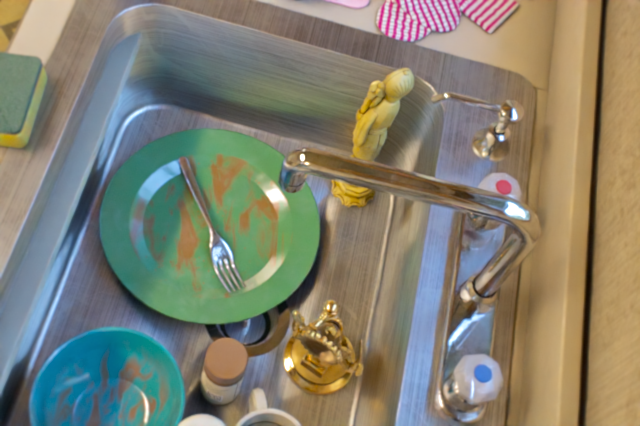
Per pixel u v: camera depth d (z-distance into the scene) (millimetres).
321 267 1107
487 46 1094
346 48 1047
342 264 1114
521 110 957
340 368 1027
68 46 977
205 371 940
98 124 986
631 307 754
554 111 1025
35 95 915
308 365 1008
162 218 1093
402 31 1073
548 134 1024
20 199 881
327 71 1071
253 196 1131
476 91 1053
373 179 738
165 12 1037
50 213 925
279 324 1061
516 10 1132
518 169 1010
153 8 1031
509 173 1005
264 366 1033
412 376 869
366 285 1107
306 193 1130
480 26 1105
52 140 919
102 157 1098
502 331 910
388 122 1014
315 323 989
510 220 746
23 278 887
